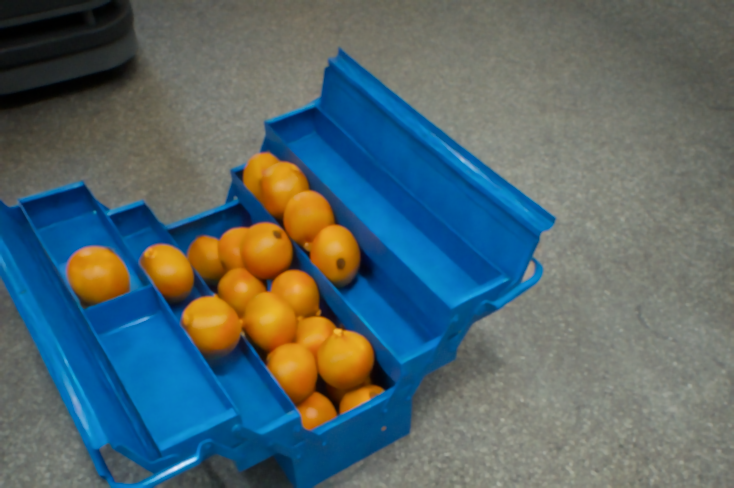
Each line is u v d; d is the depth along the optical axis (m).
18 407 0.991
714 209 1.212
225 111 1.480
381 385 0.957
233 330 0.814
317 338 0.883
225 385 0.859
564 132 1.384
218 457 0.927
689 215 1.207
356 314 0.869
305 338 0.884
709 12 1.616
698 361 1.004
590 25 1.628
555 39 1.602
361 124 1.027
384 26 1.683
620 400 0.966
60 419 0.976
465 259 0.886
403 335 0.905
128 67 1.589
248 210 1.078
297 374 0.835
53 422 0.972
